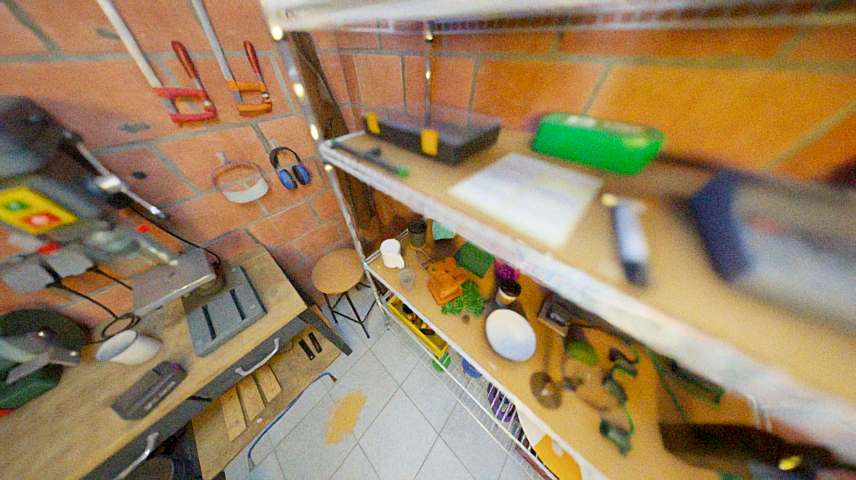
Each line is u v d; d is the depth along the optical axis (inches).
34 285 20.42
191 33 22.56
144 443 22.16
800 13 10.18
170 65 22.52
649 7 12.46
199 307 27.99
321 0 11.53
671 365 21.69
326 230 49.66
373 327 56.78
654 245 9.00
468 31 19.43
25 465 18.39
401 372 49.01
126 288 28.21
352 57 32.43
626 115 15.99
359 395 45.76
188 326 26.05
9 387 21.03
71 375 23.37
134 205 25.29
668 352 15.69
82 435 19.79
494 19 18.22
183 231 29.89
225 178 30.65
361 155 15.03
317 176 41.39
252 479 37.02
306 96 15.86
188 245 31.15
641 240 8.45
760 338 6.17
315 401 45.07
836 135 11.15
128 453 21.37
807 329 6.36
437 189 12.47
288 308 29.23
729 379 6.39
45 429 20.10
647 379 20.99
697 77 13.04
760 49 11.28
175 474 33.46
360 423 42.45
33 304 23.14
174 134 25.06
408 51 25.54
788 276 6.38
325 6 13.26
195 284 22.33
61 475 17.96
